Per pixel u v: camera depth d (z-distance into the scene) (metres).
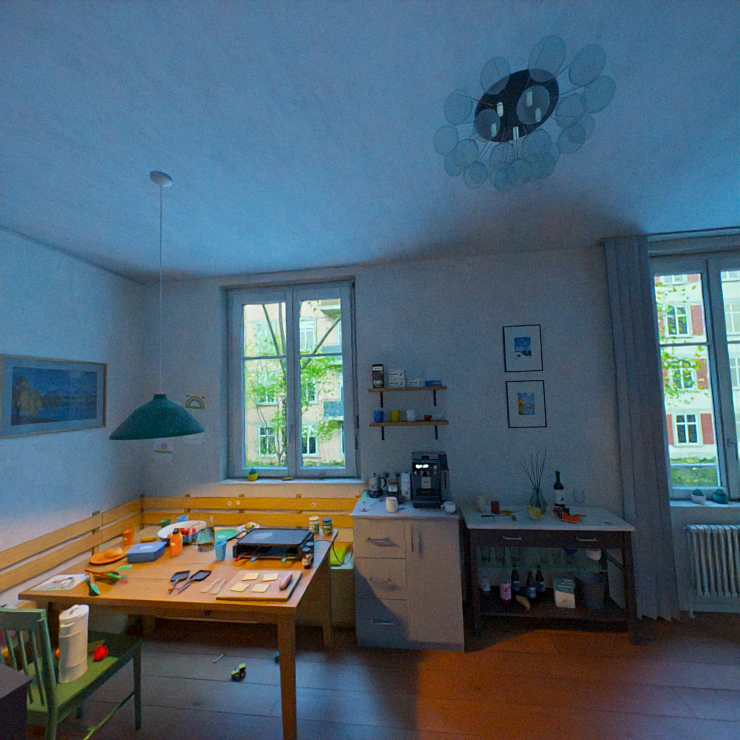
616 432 2.668
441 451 2.831
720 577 2.431
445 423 2.643
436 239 2.543
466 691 1.915
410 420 2.733
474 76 1.231
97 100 1.277
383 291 2.971
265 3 0.981
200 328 3.176
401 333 2.930
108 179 1.732
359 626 2.263
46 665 1.377
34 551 2.213
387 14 1.020
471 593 2.607
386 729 1.714
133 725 1.780
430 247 2.681
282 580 1.683
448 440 2.829
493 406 2.798
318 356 3.129
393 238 2.503
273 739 1.683
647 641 2.241
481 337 2.842
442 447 2.832
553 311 2.780
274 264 2.919
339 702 1.873
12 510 2.146
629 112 1.418
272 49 1.111
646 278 2.561
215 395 3.119
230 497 3.001
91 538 2.601
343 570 2.433
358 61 1.161
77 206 1.960
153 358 3.220
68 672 1.531
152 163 1.626
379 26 1.052
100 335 2.801
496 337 2.826
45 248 2.405
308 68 1.180
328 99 1.306
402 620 2.230
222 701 1.904
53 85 1.211
